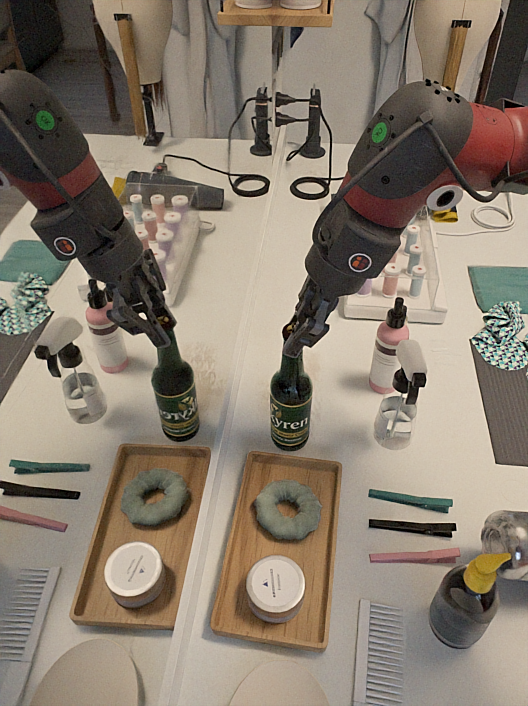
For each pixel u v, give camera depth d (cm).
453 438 90.0
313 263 64.9
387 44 223.0
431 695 64.4
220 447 82.0
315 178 149.6
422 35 138.4
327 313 67.4
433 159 52.5
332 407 94.9
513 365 100.6
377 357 92.4
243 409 94.7
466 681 65.4
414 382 73.5
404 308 98.3
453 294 116.0
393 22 211.7
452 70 137.6
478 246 128.2
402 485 84.0
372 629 69.3
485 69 145.1
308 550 76.5
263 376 100.1
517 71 368.5
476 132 54.3
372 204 57.0
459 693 64.5
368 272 59.7
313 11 106.7
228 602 71.6
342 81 240.9
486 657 67.2
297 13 105.9
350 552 76.6
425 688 64.9
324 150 161.6
